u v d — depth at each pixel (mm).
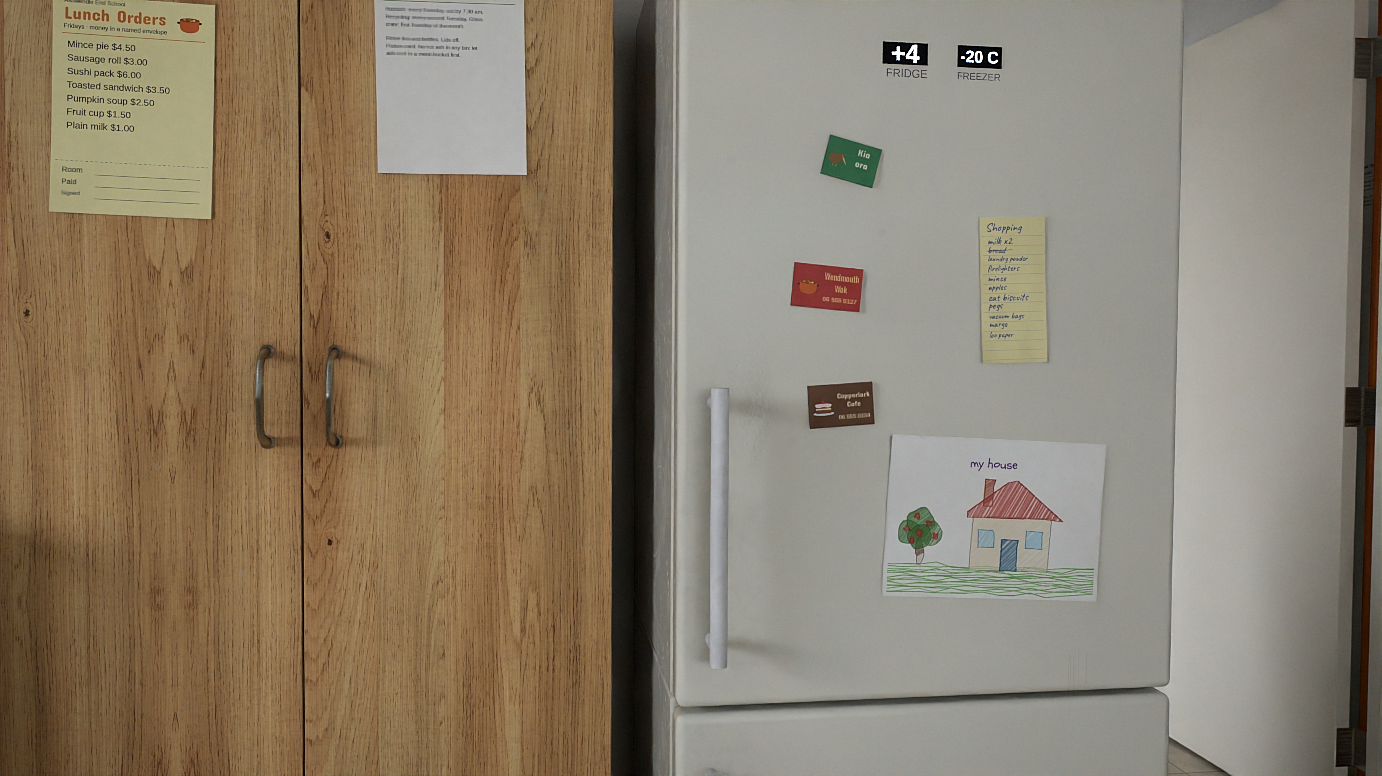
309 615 1461
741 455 1286
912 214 1306
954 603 1331
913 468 1314
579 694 1519
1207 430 2771
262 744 1458
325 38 1438
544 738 1514
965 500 1327
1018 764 1351
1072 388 1344
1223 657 2705
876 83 1294
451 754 1496
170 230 1419
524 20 1475
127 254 1412
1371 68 2274
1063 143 1331
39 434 1404
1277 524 2505
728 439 1227
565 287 1496
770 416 1289
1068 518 1347
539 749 1513
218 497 1439
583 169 1494
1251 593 2597
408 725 1486
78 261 1404
